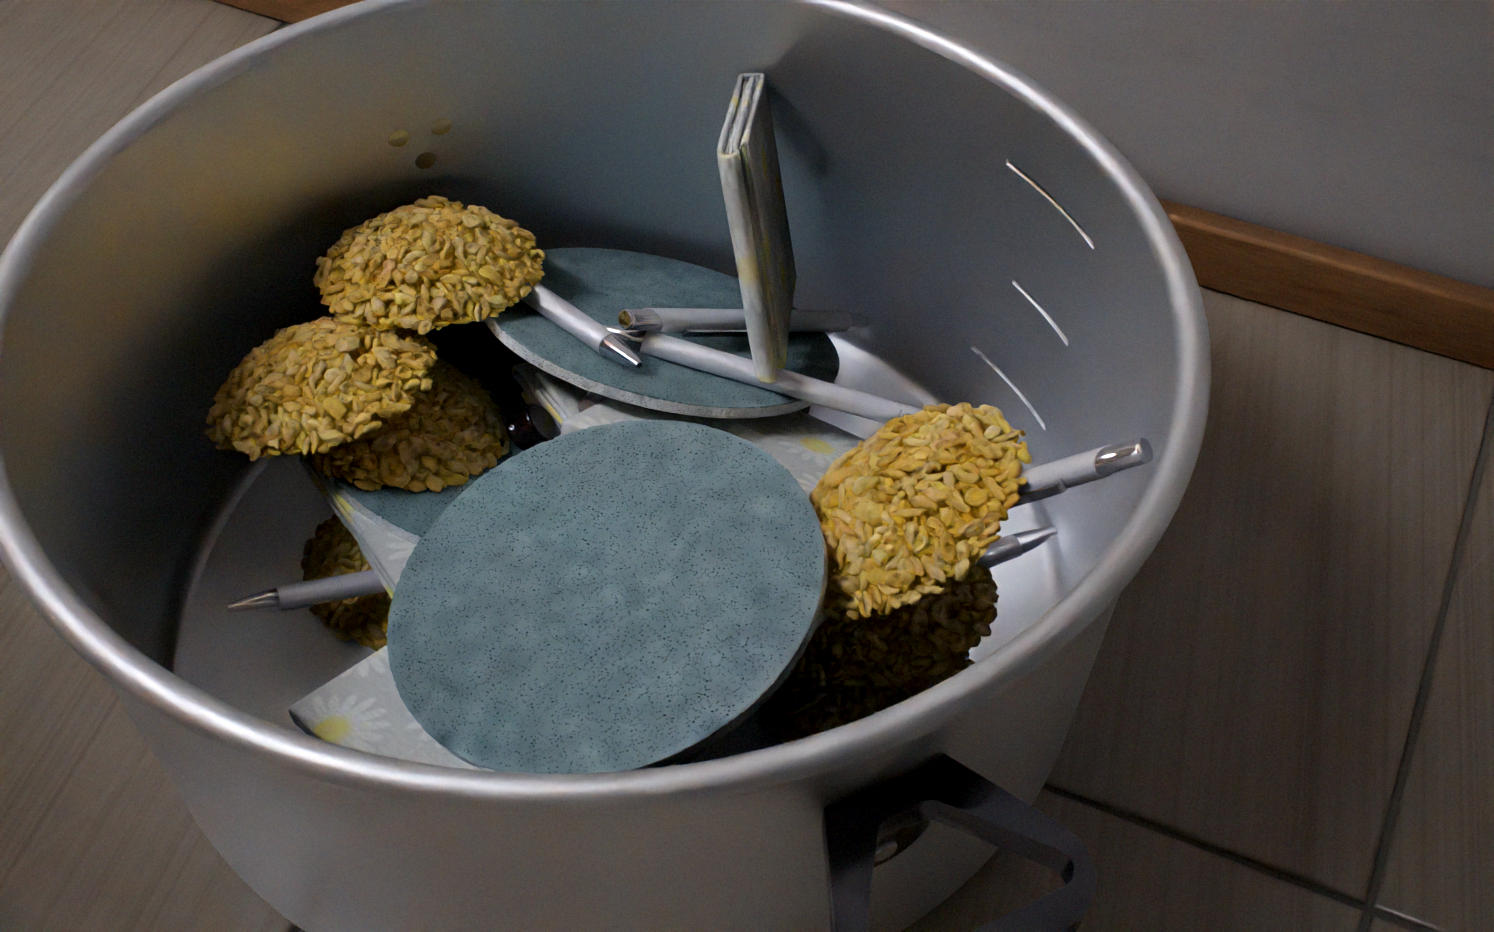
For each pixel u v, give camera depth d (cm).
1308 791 59.8
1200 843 58.6
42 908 56.4
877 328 72.4
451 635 53.4
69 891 56.8
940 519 50.4
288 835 46.0
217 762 43.9
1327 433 71.5
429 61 62.7
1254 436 71.4
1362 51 66.2
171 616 63.6
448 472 61.7
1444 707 62.3
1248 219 75.0
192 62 88.9
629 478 55.8
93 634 41.4
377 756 39.2
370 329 60.7
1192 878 57.5
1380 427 71.8
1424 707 62.3
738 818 41.8
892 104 62.3
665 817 40.9
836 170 66.6
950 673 60.7
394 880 45.6
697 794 38.8
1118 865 57.8
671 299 68.2
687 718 48.8
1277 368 74.2
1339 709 62.1
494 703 51.1
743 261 57.7
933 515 50.8
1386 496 69.2
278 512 67.5
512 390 67.5
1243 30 67.8
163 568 63.4
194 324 62.2
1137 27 69.8
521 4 62.0
